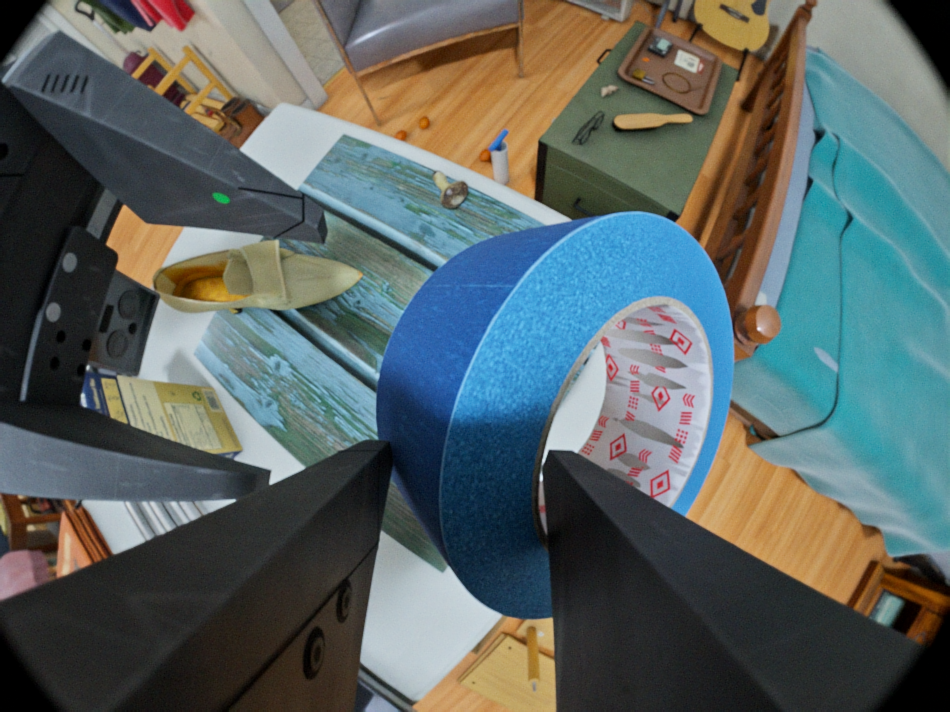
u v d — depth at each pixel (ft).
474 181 1.426
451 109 4.344
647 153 2.708
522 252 0.251
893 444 1.459
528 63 4.350
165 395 1.109
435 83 4.472
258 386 1.398
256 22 2.910
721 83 2.742
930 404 1.458
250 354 1.427
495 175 3.855
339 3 2.596
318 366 1.374
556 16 4.499
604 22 4.376
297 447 1.335
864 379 1.636
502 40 4.500
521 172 4.050
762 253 1.688
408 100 4.471
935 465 1.352
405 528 1.235
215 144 0.223
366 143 1.523
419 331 0.299
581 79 4.198
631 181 2.685
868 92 1.898
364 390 1.334
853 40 2.232
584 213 3.291
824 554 2.799
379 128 4.441
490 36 4.546
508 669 3.081
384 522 1.248
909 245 1.651
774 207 1.713
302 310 1.422
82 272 0.227
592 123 2.817
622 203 2.956
